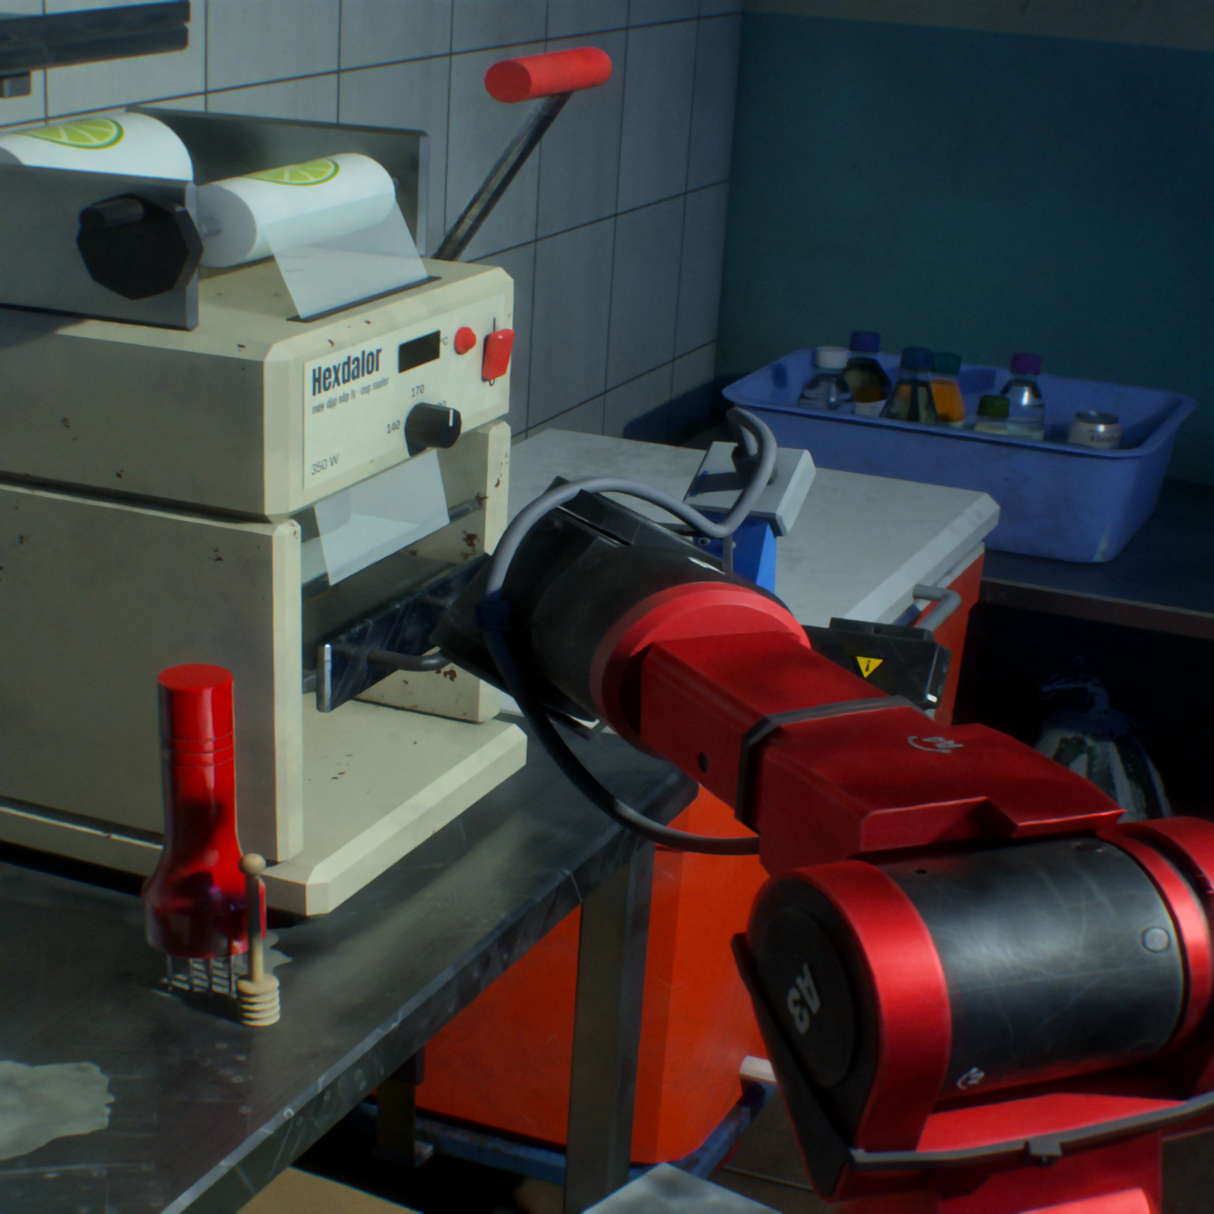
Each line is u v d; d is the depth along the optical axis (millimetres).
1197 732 2884
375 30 1951
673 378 2805
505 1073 1696
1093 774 2715
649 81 2514
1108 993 438
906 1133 438
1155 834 467
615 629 587
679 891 1567
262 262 1205
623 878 1426
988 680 2969
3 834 1212
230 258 1070
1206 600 2296
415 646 1203
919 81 2678
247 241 1063
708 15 2621
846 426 2413
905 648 773
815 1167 455
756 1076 1751
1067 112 2624
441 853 1263
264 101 1822
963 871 449
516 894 1219
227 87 1768
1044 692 2727
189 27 1700
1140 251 2659
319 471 1075
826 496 2017
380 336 1096
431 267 1208
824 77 2721
